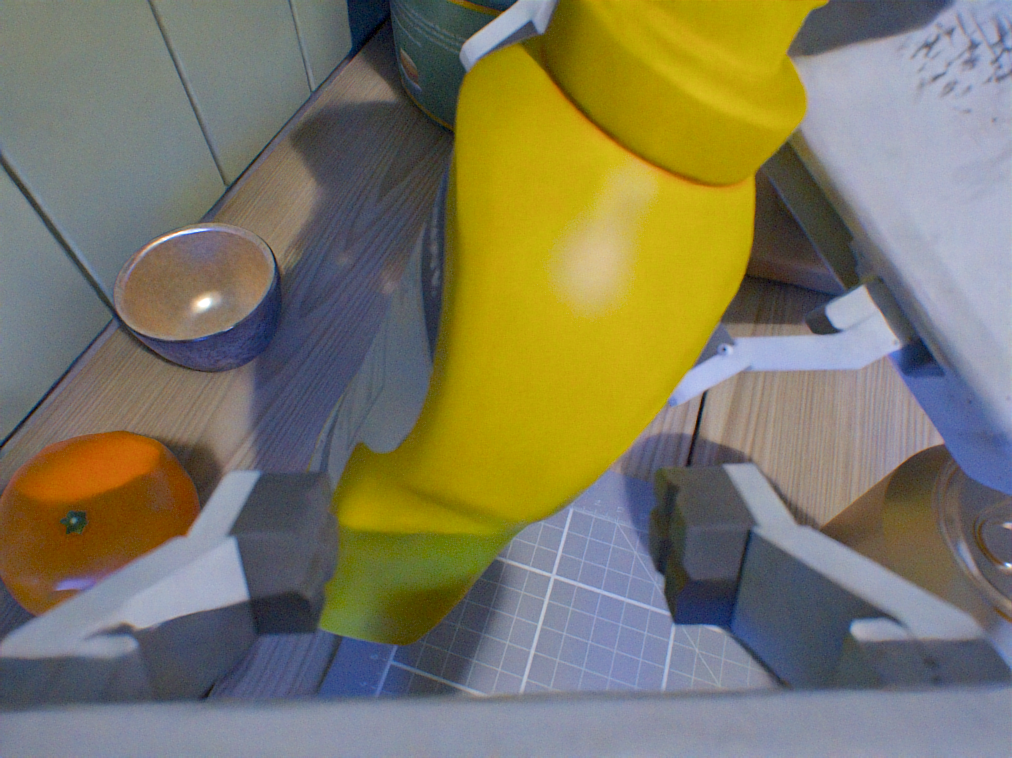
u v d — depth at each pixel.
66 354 0.307
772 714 0.051
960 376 0.118
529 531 0.274
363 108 0.432
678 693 0.054
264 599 0.089
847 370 0.328
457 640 0.249
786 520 0.086
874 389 0.323
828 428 0.310
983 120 0.115
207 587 0.081
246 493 0.092
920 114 0.117
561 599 0.259
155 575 0.076
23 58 0.246
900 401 0.319
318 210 0.379
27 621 0.251
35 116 0.257
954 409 0.128
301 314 0.337
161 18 0.301
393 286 0.349
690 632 0.254
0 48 0.237
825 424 0.311
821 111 0.122
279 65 0.391
